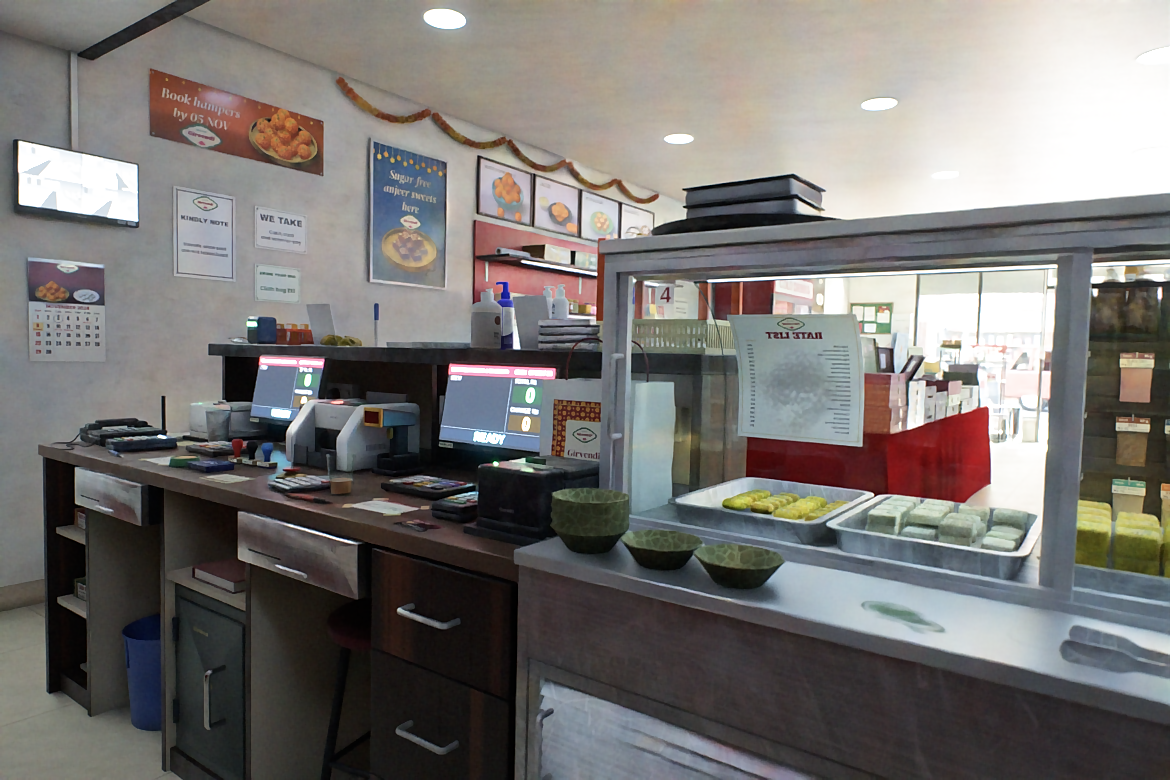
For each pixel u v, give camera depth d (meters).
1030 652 0.732
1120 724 0.662
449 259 4.861
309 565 1.431
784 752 0.850
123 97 3.255
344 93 4.156
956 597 0.898
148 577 2.279
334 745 1.651
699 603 0.893
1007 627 0.800
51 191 2.992
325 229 4.103
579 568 0.999
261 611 1.656
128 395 3.334
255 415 2.407
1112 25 3.326
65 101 3.080
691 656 0.916
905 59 3.755
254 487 1.651
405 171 4.515
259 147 3.765
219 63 3.585
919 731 0.762
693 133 5.088
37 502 3.073
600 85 4.220
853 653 0.799
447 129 4.734
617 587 0.963
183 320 3.511
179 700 1.885
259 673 1.660
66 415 3.142
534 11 3.323
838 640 0.796
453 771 1.213
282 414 2.320
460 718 1.199
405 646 1.274
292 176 3.926
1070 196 6.718
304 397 2.267
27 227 2.997
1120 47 3.553
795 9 3.245
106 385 3.259
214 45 3.562
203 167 3.549
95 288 3.201
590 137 5.239
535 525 1.206
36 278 3.026
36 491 3.068
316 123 4.019
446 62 3.936
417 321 4.669
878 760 0.787
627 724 0.981
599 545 1.042
